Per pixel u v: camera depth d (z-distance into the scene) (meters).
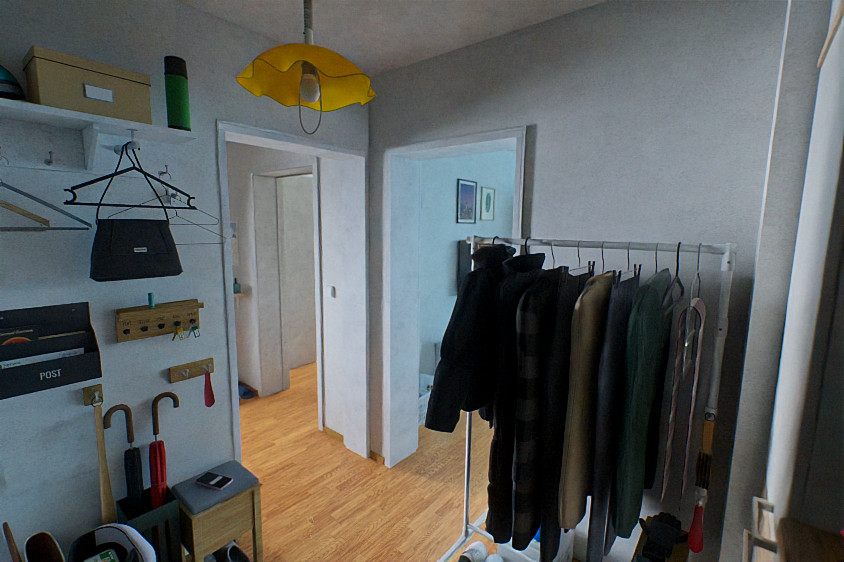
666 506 1.600
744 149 1.343
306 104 1.372
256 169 3.312
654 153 1.509
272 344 3.674
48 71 1.203
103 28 1.442
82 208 1.445
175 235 1.687
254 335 3.632
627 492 1.183
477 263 1.637
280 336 3.731
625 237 1.601
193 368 1.780
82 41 1.401
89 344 1.458
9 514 1.373
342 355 2.838
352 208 2.562
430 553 1.939
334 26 1.796
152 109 1.581
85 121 1.290
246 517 1.788
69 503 1.498
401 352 2.592
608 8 1.561
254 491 1.800
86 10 1.402
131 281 1.582
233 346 1.923
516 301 1.434
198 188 1.739
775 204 0.998
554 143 1.744
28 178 1.330
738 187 1.362
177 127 1.483
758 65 1.301
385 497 2.334
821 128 0.780
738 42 1.326
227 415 1.939
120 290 1.557
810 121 0.945
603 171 1.629
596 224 1.666
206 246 1.788
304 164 2.887
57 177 1.385
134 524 1.507
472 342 1.500
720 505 1.483
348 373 2.751
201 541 1.634
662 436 1.585
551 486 1.403
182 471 1.801
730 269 1.165
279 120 2.000
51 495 1.455
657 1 1.457
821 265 0.605
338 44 1.974
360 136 2.414
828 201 0.613
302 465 2.631
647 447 1.363
